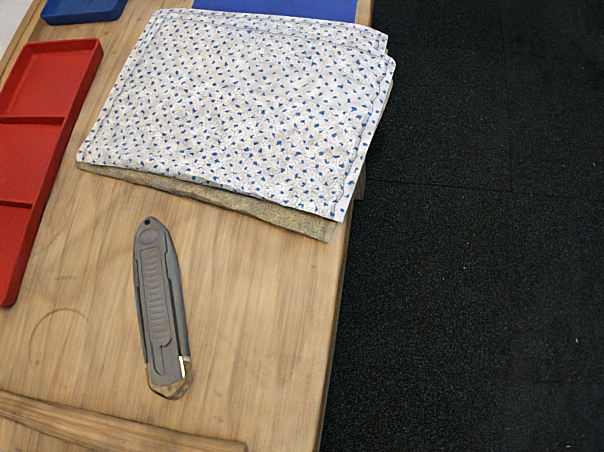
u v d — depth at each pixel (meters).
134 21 0.536
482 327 1.173
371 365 1.179
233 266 0.406
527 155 1.328
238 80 0.456
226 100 0.449
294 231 0.410
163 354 0.374
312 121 0.427
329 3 0.501
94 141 0.454
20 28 0.539
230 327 0.387
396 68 1.498
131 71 0.483
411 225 1.300
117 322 0.401
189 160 0.427
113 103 0.470
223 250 0.412
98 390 0.380
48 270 0.429
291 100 0.438
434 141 1.384
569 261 1.199
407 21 1.567
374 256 1.282
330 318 0.379
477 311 1.190
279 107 0.437
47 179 0.449
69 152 0.476
